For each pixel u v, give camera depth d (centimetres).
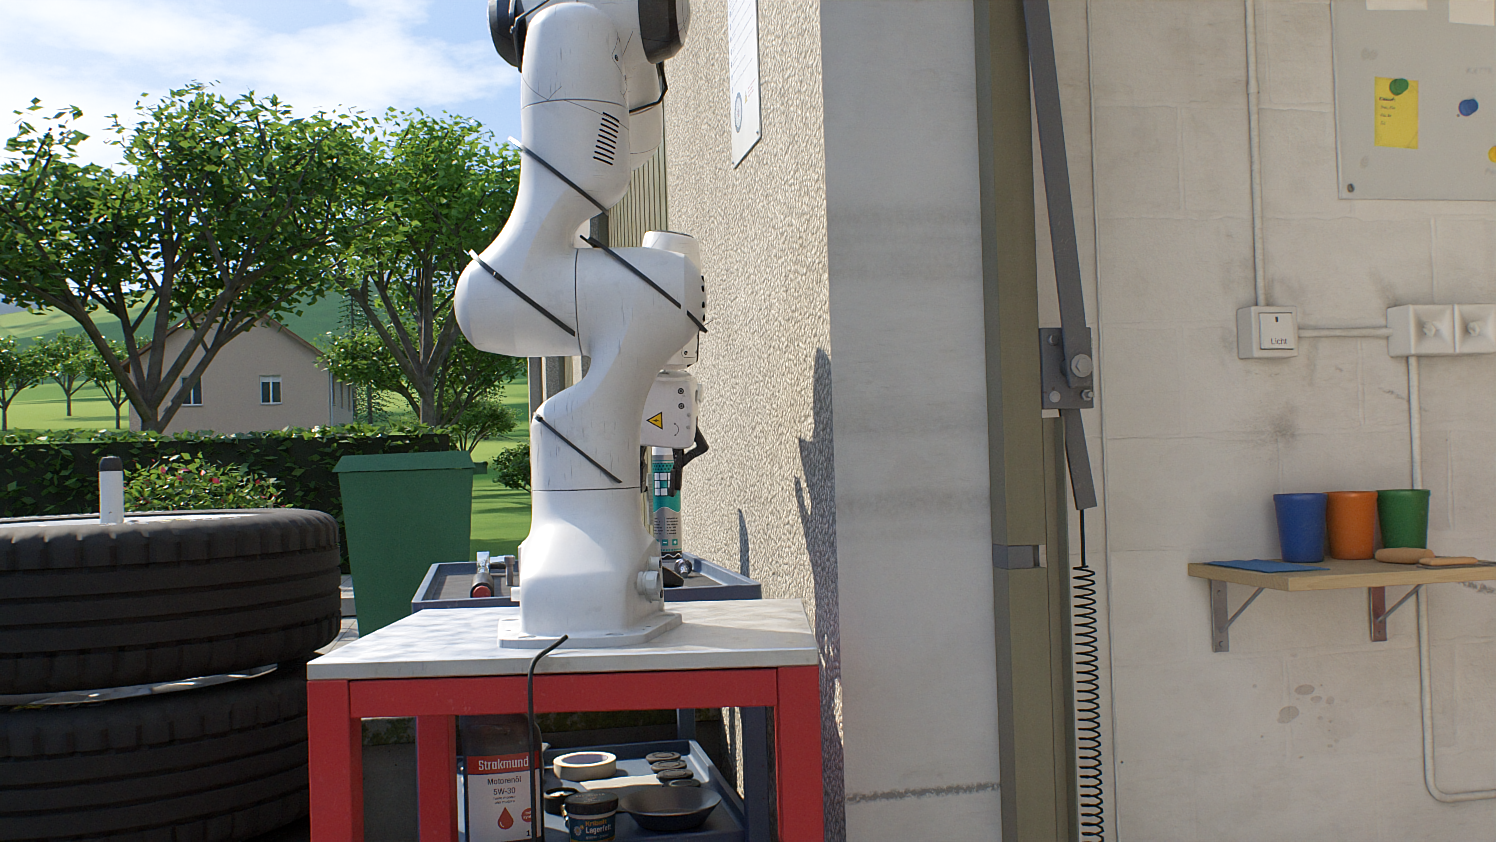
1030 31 151.3
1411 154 190.2
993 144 154.1
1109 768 178.9
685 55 255.8
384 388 4295.4
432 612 145.4
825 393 157.3
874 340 155.6
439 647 117.0
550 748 232.2
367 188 3341.5
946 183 158.0
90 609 154.9
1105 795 178.7
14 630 153.3
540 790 173.5
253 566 167.8
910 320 156.6
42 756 153.7
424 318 3665.7
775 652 110.0
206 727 162.3
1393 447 189.4
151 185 1793.9
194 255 1912.3
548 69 124.3
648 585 121.8
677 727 232.1
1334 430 187.5
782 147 176.2
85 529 157.0
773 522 187.9
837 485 154.2
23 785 153.0
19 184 1509.8
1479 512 192.2
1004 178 154.3
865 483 154.9
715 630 122.8
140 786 156.7
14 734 152.7
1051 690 153.8
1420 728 189.2
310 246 1764.1
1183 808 181.1
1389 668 188.3
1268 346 180.2
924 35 158.0
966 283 158.2
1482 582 192.0
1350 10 188.7
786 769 109.7
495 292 124.7
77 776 153.9
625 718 232.4
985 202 156.9
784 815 109.7
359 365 4130.8
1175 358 182.7
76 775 153.8
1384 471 189.1
